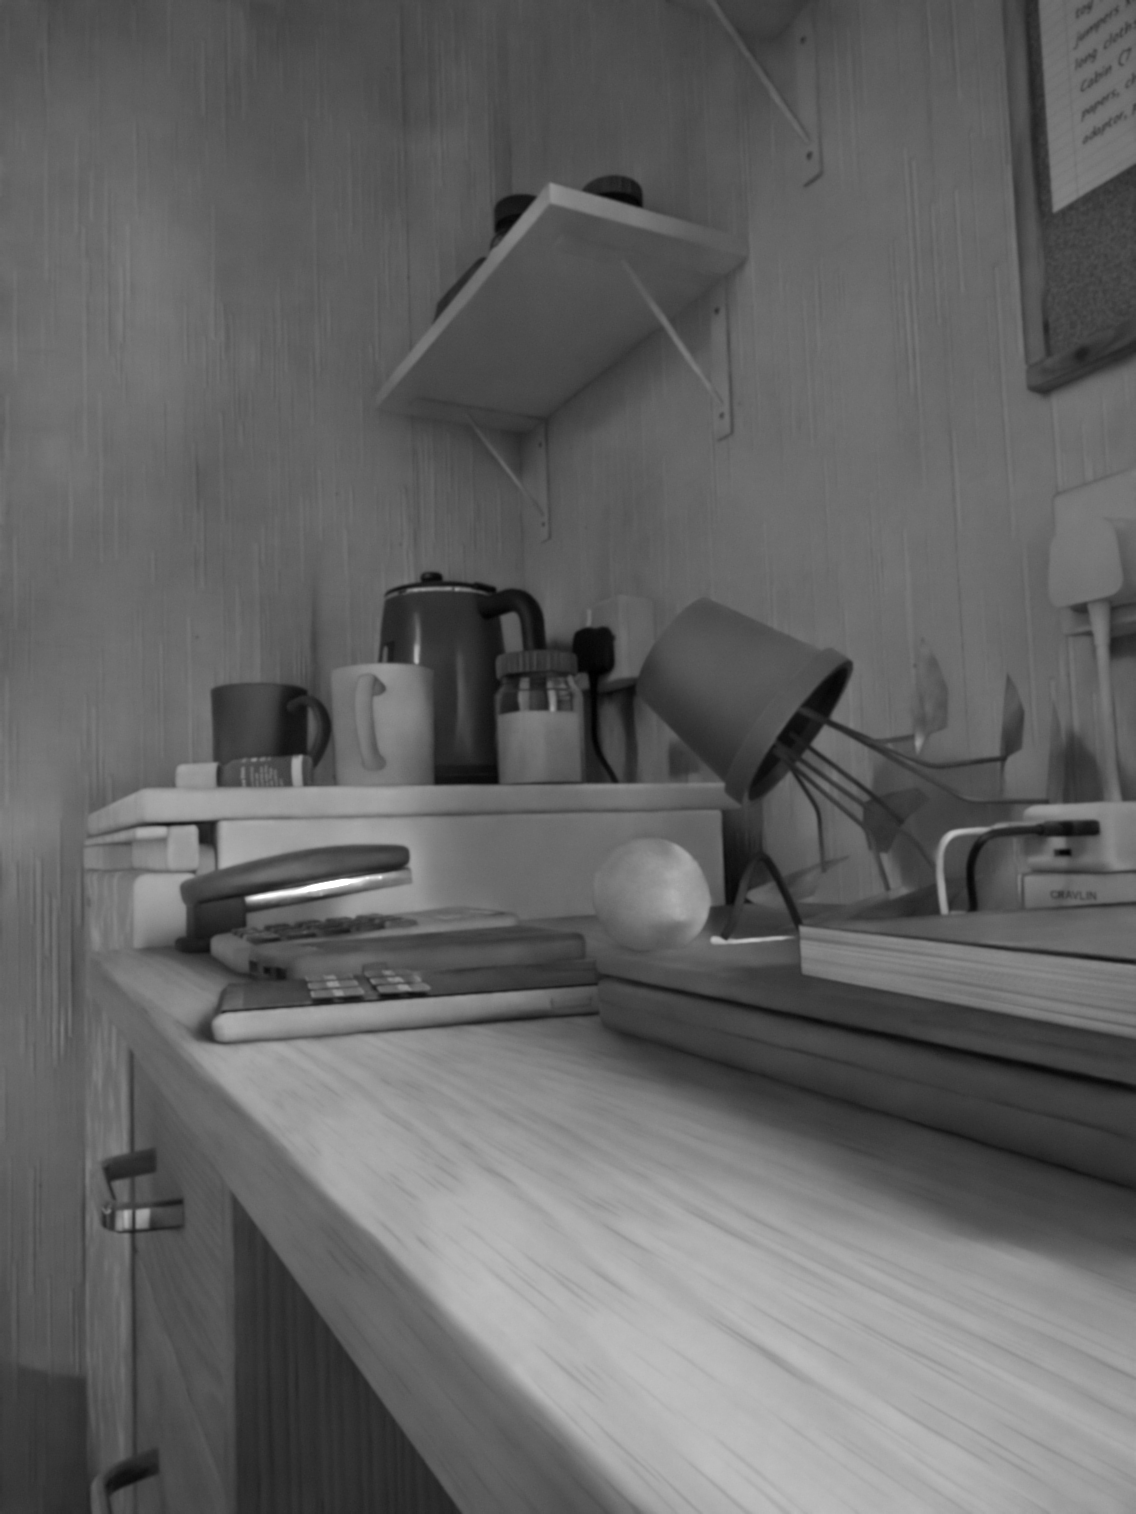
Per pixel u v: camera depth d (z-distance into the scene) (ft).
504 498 4.537
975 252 2.460
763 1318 0.425
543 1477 0.355
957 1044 0.625
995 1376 0.374
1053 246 2.240
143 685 3.817
